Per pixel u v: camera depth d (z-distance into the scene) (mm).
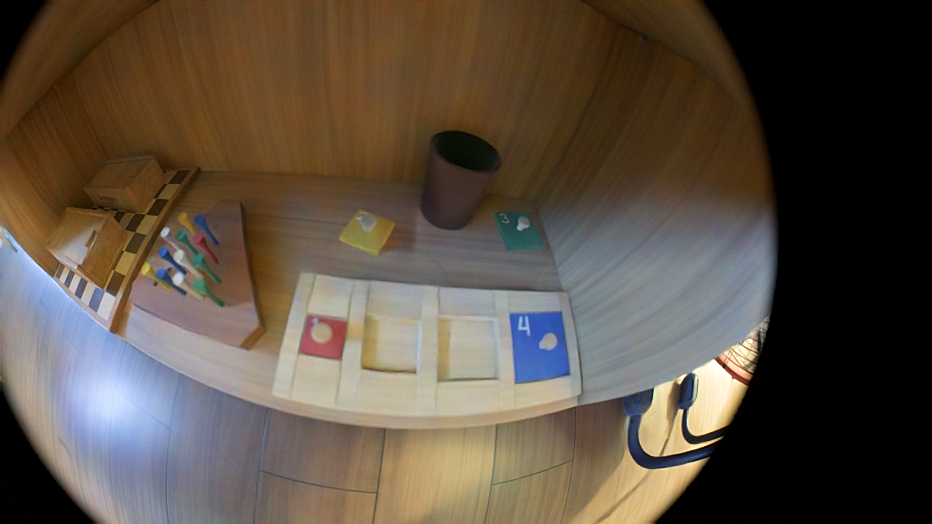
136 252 212
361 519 134
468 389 158
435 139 226
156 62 171
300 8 151
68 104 144
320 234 255
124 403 162
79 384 140
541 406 150
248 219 264
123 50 140
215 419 190
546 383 154
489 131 235
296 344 176
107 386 165
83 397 130
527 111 206
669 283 84
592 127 176
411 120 240
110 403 151
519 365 167
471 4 136
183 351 168
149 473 109
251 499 134
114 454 99
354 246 248
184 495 109
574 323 190
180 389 202
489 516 124
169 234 180
